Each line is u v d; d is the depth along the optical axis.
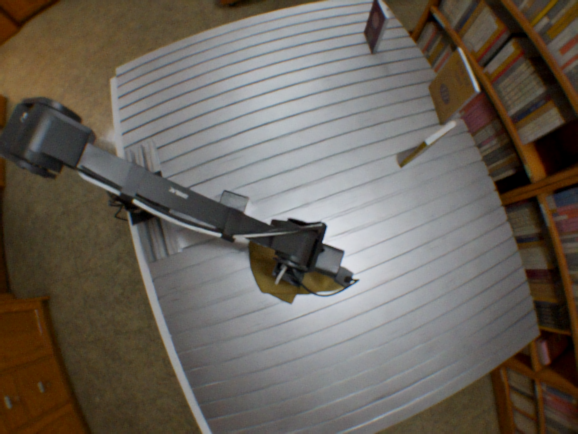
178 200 0.328
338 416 0.696
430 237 0.782
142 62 0.903
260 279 0.747
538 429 0.892
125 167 0.288
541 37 0.544
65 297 1.416
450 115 0.779
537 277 0.869
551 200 0.732
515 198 0.885
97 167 0.270
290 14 0.938
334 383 0.713
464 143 0.838
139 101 0.870
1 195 1.540
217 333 0.735
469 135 0.844
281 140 0.836
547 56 0.542
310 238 0.431
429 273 0.763
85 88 1.688
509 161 0.884
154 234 0.756
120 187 0.283
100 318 1.398
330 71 0.884
